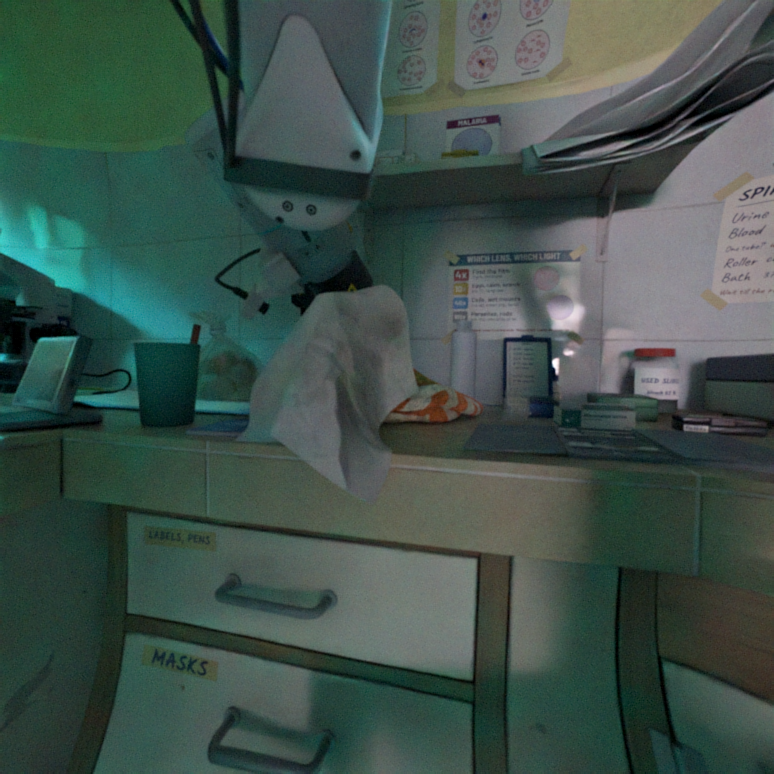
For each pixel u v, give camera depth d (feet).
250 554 1.468
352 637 1.386
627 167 2.290
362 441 1.154
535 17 2.796
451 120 2.817
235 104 0.718
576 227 2.765
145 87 3.579
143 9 3.525
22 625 1.464
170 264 3.555
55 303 3.049
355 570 1.373
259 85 0.939
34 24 3.748
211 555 1.509
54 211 3.832
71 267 3.825
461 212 2.944
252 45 0.895
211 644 1.528
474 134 2.761
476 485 1.104
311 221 1.089
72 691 1.646
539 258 2.825
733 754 1.146
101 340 3.774
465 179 2.533
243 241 3.373
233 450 1.279
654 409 2.009
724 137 2.560
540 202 2.813
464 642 1.294
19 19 3.770
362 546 1.364
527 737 1.259
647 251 2.665
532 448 1.211
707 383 2.384
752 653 1.119
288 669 1.451
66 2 3.668
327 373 1.137
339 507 1.202
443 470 1.128
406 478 1.150
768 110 2.527
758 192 2.525
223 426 1.515
